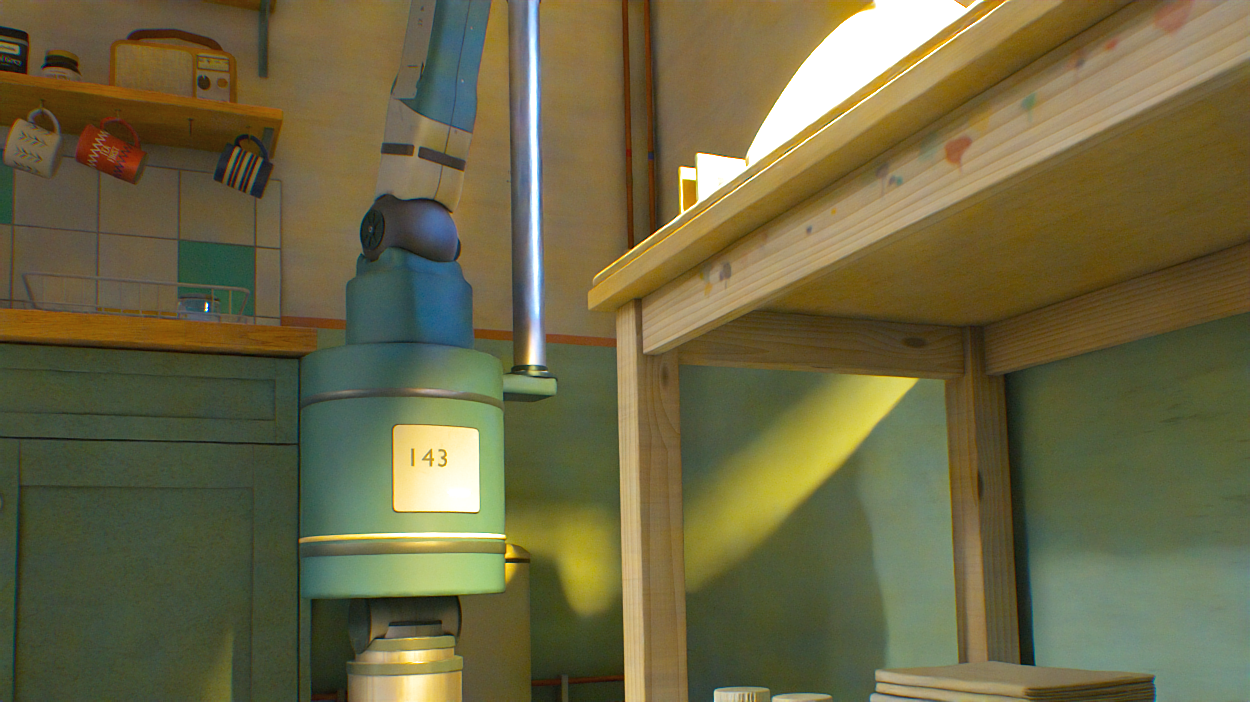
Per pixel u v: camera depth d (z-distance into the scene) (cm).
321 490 149.6
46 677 164.8
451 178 159.0
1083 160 93.7
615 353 269.2
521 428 257.9
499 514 157.9
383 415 147.6
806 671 210.2
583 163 270.7
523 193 177.0
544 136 267.3
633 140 276.7
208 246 233.6
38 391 168.1
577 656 257.9
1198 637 130.9
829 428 204.2
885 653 187.4
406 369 148.5
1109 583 143.3
